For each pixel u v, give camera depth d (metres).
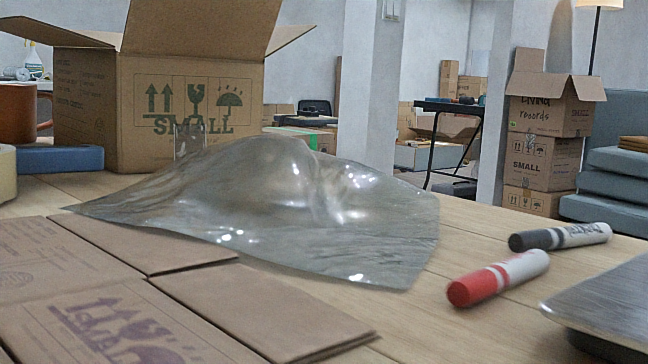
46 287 0.372
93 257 0.432
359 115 2.878
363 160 2.880
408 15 6.750
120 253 0.445
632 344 0.312
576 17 3.997
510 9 3.532
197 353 0.306
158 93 0.814
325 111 6.154
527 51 3.627
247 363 0.300
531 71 3.678
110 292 0.371
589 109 3.474
